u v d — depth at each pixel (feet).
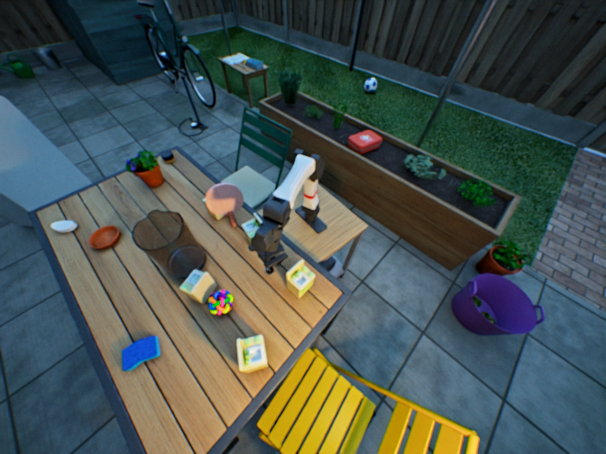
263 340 2.421
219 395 2.177
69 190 6.242
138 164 3.719
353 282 5.415
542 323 4.932
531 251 6.029
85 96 10.764
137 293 2.752
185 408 2.113
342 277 5.462
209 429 2.029
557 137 9.294
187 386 2.213
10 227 6.182
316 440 2.648
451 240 5.111
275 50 15.103
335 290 2.821
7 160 4.920
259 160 8.120
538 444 3.771
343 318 4.917
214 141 8.766
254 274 2.930
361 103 10.847
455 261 5.361
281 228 2.300
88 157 8.041
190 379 2.247
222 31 17.361
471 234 4.684
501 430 3.867
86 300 2.689
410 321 4.912
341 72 13.070
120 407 2.108
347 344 4.613
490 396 4.148
